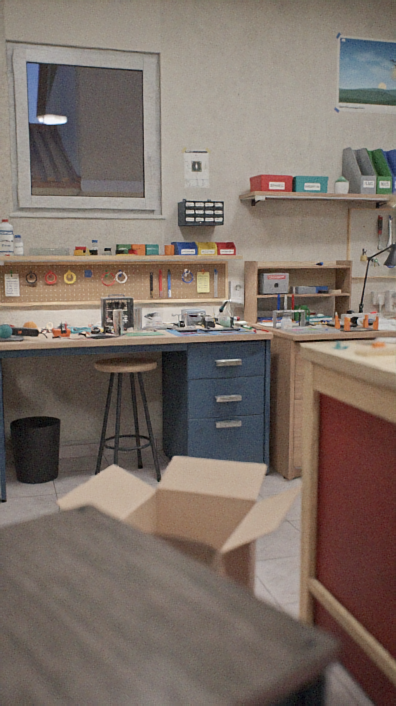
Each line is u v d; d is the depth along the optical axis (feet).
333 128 12.559
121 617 2.824
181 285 12.073
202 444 10.522
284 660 2.519
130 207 11.706
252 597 2.987
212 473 6.214
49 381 11.723
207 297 12.245
